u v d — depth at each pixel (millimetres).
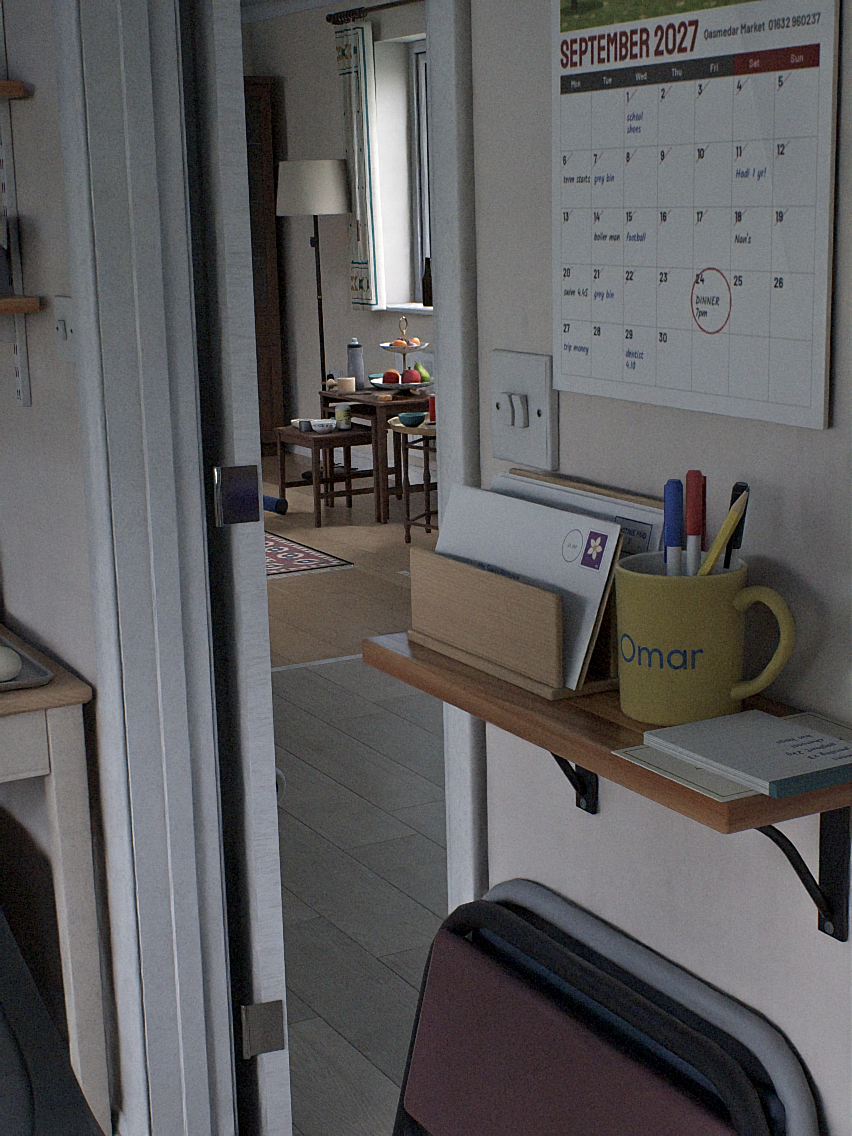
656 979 1289
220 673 2591
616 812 1348
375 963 3318
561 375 1321
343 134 8705
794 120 1067
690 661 1090
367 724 4812
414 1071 1480
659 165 1188
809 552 1116
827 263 1056
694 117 1150
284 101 9490
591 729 1106
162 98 2247
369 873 3758
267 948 2522
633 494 1277
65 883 2488
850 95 1035
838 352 1071
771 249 1098
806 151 1061
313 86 9165
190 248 2303
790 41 1062
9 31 2447
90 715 2508
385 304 8678
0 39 2462
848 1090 1148
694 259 1166
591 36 1239
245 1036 2528
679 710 1098
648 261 1211
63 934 2520
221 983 2502
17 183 2501
